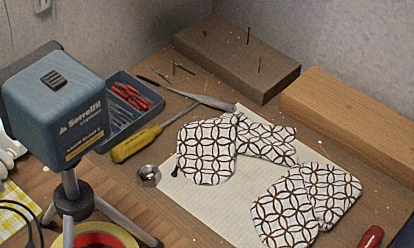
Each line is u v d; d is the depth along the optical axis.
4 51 0.878
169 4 1.152
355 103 0.985
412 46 0.910
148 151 0.951
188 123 0.997
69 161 0.464
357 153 0.954
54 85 0.435
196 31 1.116
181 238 0.690
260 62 1.026
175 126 0.991
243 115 0.988
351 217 0.877
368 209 0.889
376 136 0.934
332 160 0.955
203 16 1.270
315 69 1.040
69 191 0.542
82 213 0.552
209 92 1.052
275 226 0.849
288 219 0.854
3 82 0.443
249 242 0.840
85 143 0.468
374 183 0.925
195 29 1.121
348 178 0.901
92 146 0.478
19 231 0.683
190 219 0.864
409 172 0.897
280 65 1.059
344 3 0.958
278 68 1.054
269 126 0.977
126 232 0.664
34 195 0.722
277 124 1.005
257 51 1.084
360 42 0.980
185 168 0.917
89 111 0.451
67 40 0.979
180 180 0.912
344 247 0.840
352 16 0.961
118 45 1.094
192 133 0.948
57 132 0.433
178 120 1.001
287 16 1.161
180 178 0.915
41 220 0.675
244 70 1.046
